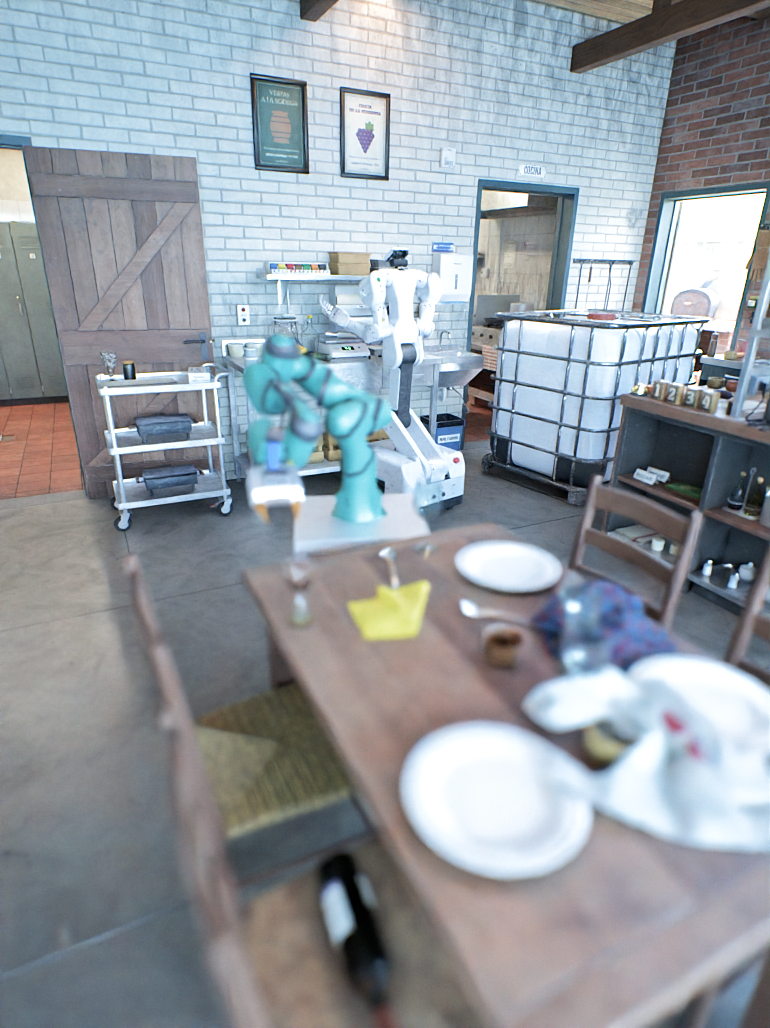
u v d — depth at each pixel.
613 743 0.986
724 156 4.590
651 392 3.012
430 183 4.322
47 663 2.402
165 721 0.832
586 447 3.960
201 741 1.407
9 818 1.738
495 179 4.526
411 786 0.906
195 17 3.392
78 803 1.790
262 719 1.481
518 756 0.978
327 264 4.020
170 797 1.816
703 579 2.909
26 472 4.518
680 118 4.860
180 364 3.879
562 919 0.749
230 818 1.217
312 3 3.424
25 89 3.186
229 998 0.581
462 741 0.999
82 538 3.476
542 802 0.903
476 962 0.700
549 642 1.293
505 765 0.968
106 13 3.219
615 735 1.001
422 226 4.409
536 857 0.803
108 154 3.354
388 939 1.008
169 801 1.803
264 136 3.743
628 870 0.811
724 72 4.494
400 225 4.333
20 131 3.236
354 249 4.250
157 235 3.558
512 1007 0.659
